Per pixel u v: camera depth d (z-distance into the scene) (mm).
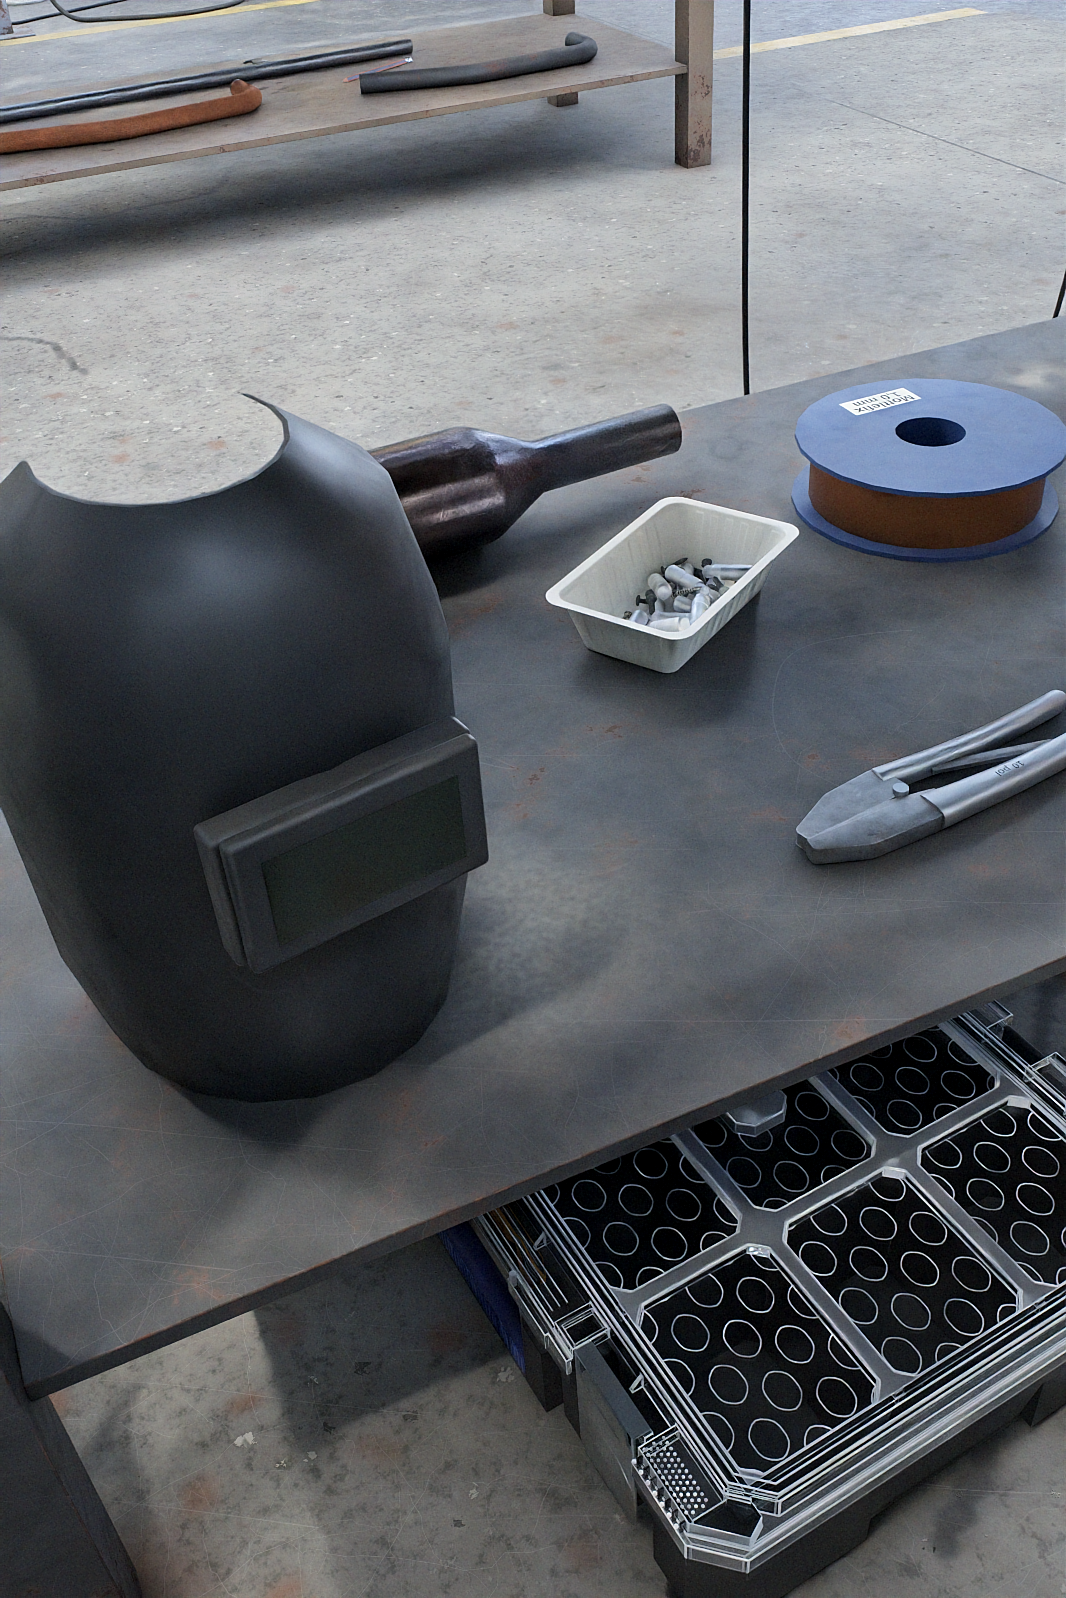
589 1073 689
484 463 1042
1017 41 3296
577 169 2691
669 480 1169
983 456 1050
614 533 1104
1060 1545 731
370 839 562
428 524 1031
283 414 600
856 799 820
